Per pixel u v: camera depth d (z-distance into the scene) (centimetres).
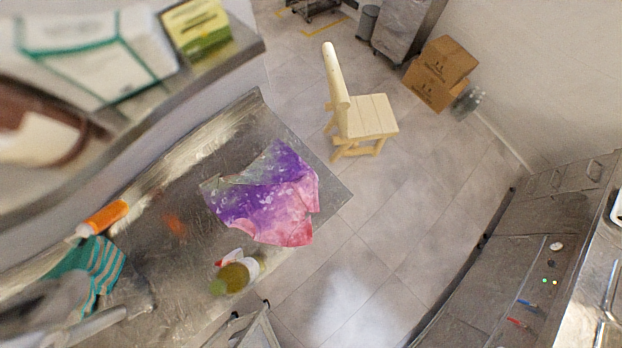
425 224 160.0
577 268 71.2
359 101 139.4
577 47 105.7
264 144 79.0
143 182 64.2
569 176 111.7
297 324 131.6
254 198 71.9
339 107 87.3
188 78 32.5
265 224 69.4
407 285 144.3
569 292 67.4
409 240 155.2
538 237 101.6
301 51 210.7
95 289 55.3
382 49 193.3
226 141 78.4
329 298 138.8
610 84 106.1
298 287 140.1
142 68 27.8
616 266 71.0
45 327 28.9
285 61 204.5
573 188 102.8
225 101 71.3
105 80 25.7
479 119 199.2
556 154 151.8
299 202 72.6
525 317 74.7
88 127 28.4
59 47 20.7
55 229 49.3
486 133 194.1
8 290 52.5
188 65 33.5
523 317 75.4
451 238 157.4
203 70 33.2
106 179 52.5
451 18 154.3
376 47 197.1
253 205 71.2
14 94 21.4
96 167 27.9
